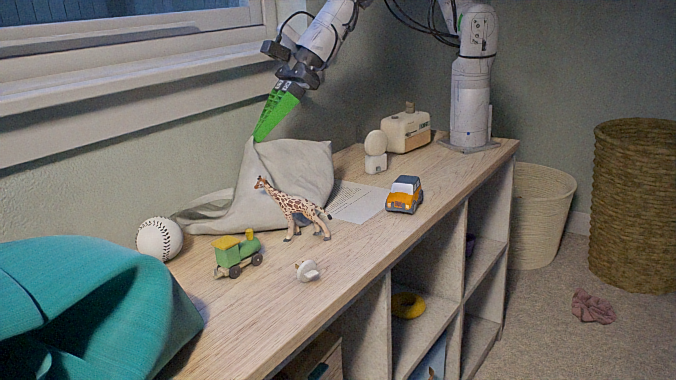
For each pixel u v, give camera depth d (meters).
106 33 0.850
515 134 2.194
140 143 0.853
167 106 0.869
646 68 1.852
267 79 1.059
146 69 0.839
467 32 1.169
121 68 0.830
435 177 1.112
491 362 1.470
